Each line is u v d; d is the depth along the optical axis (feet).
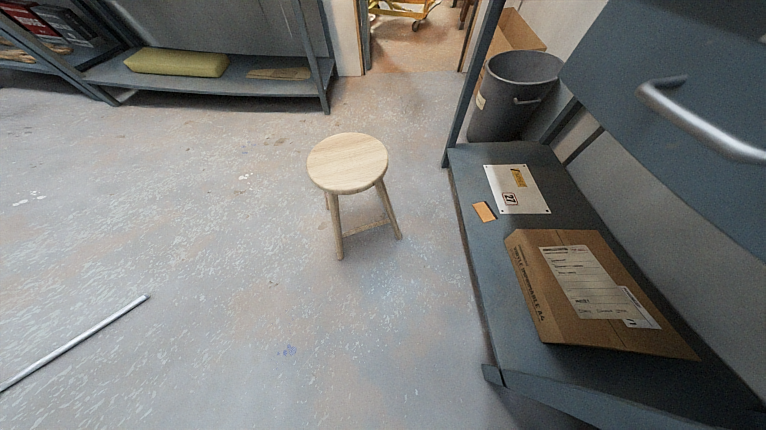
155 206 3.889
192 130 5.083
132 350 2.731
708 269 2.228
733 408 2.011
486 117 3.939
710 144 0.674
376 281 3.038
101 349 2.764
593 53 1.119
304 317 2.809
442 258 3.204
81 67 5.414
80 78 5.072
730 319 2.161
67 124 5.105
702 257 2.252
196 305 2.952
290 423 2.296
